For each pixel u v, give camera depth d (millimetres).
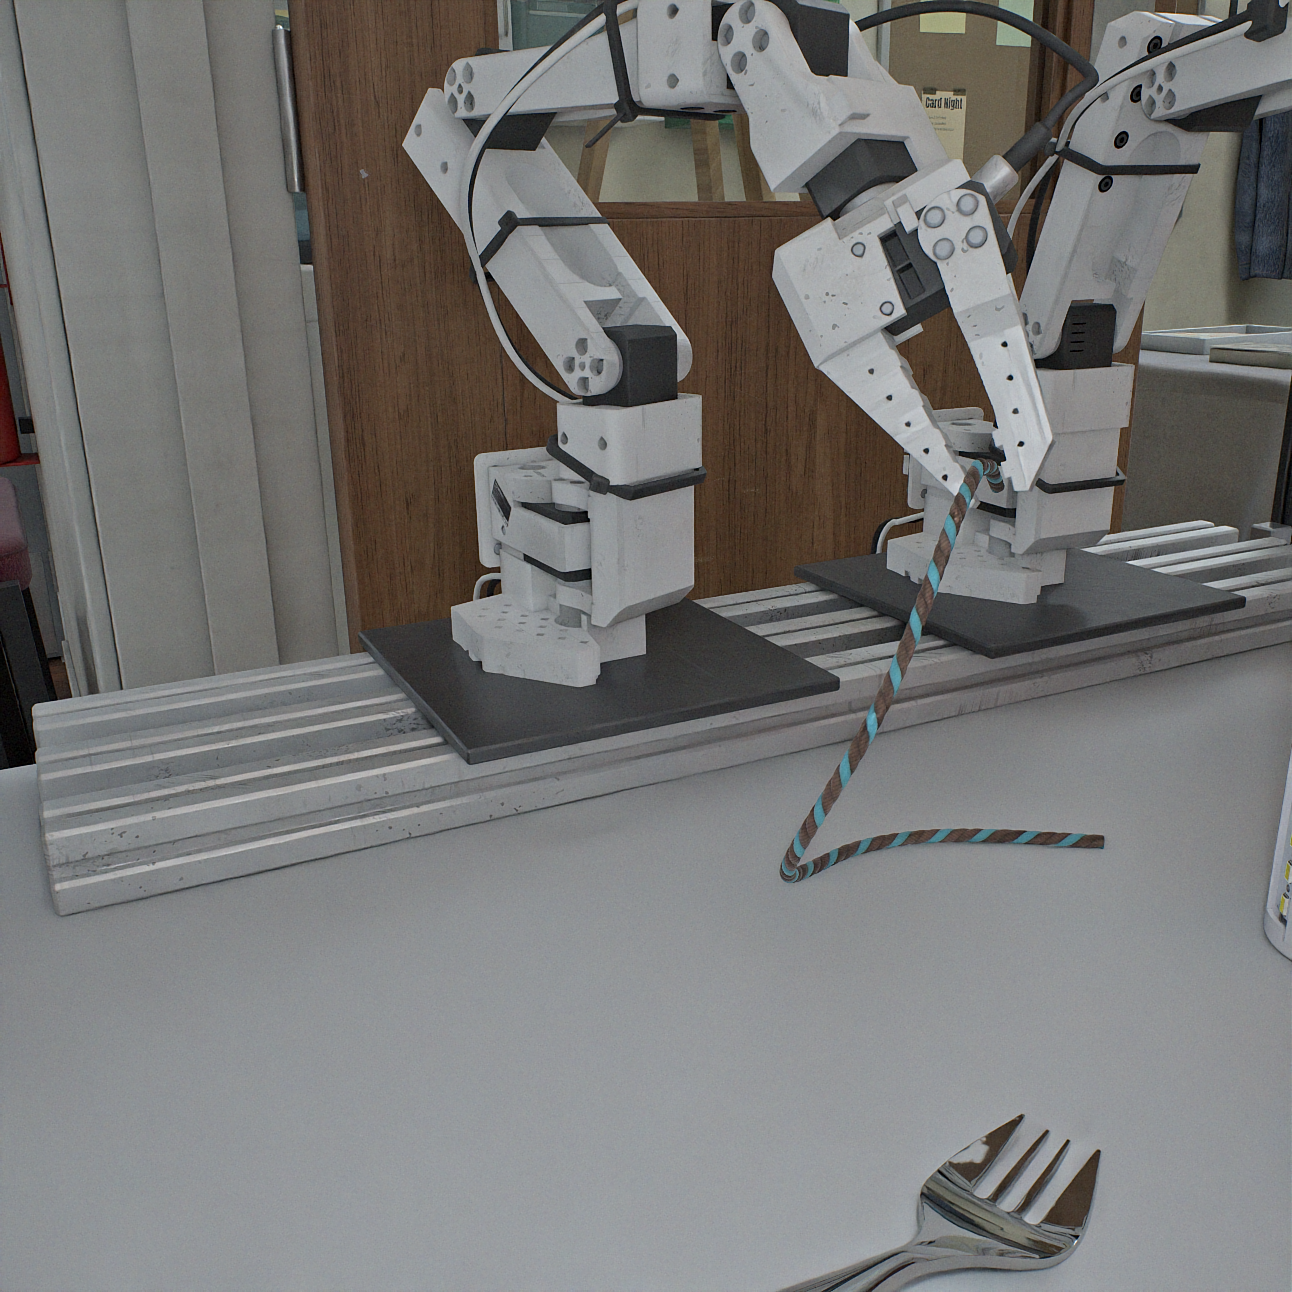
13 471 2884
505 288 482
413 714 498
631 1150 301
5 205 1771
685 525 506
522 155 501
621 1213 281
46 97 771
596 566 491
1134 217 550
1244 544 729
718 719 502
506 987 366
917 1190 287
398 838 453
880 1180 290
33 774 517
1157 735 538
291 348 878
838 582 643
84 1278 266
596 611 497
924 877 424
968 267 369
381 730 494
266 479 895
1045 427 377
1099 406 572
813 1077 325
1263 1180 288
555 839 455
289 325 873
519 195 511
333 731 485
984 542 646
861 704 540
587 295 472
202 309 833
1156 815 466
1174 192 532
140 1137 308
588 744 478
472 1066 332
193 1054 339
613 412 461
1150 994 358
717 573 1034
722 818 469
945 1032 343
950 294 371
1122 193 544
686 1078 326
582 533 508
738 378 993
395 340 861
